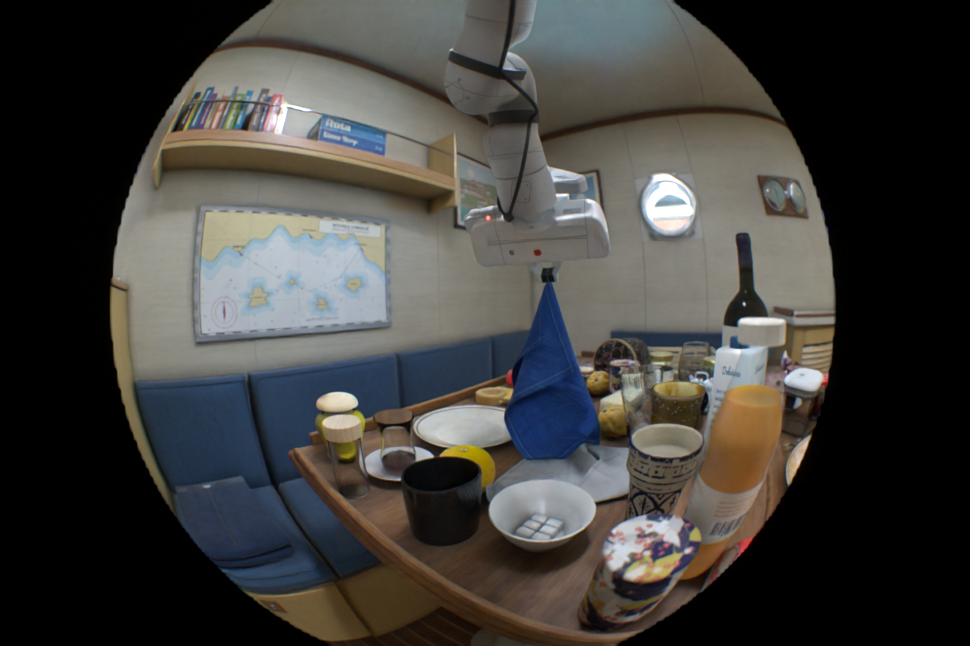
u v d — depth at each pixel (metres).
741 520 0.107
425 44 0.941
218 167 0.625
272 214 0.802
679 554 0.107
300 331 0.891
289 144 0.685
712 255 1.220
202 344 0.638
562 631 0.107
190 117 0.406
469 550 0.251
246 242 0.741
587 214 0.364
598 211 0.375
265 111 0.621
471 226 0.452
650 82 1.048
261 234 0.779
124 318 0.345
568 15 0.717
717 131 1.067
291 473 0.756
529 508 0.299
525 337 1.747
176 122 0.372
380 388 1.041
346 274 1.021
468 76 0.255
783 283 0.916
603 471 0.354
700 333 1.241
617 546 0.140
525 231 0.401
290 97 0.785
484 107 0.286
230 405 0.637
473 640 0.468
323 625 0.315
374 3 0.625
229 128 0.541
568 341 0.486
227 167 0.649
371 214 1.105
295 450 0.404
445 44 0.953
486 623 0.145
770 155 0.831
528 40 0.919
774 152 0.796
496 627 0.139
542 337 0.430
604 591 0.118
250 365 0.763
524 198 0.359
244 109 0.562
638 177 1.455
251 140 0.590
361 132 0.888
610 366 0.695
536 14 0.742
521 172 0.315
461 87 0.268
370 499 0.339
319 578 0.384
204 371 0.636
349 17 0.672
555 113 1.533
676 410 0.339
